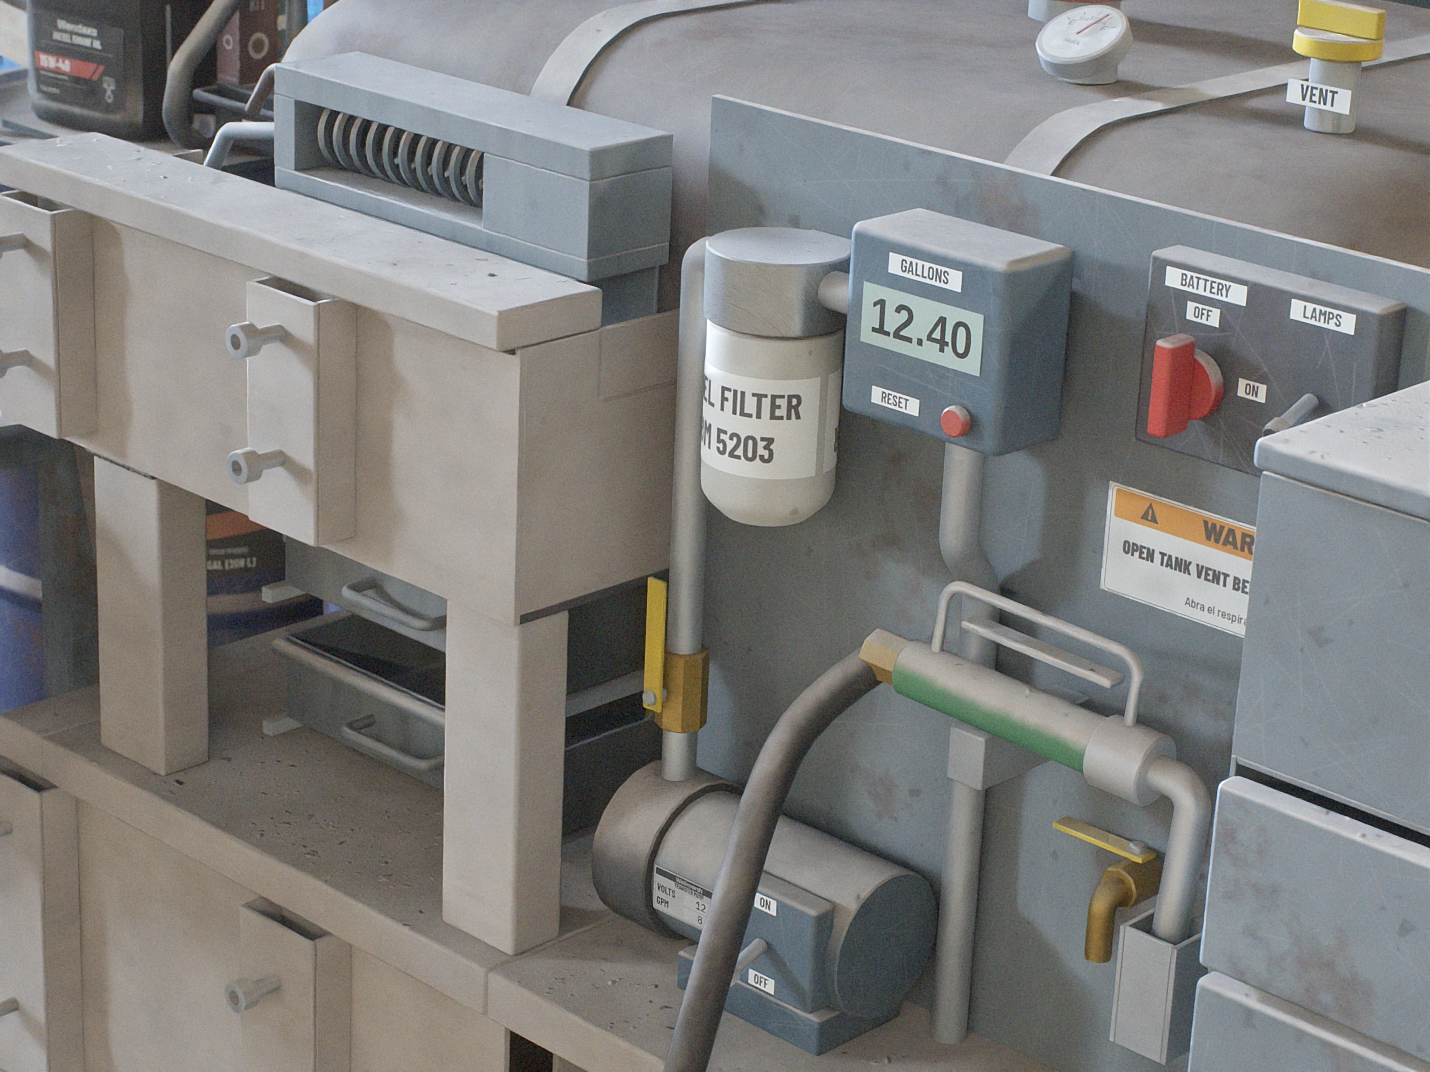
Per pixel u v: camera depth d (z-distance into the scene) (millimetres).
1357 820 1892
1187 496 2037
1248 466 1961
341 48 2569
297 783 2623
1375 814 1749
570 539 2273
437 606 2510
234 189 2447
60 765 2676
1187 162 2085
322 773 2644
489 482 2238
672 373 2305
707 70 2340
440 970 2370
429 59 2499
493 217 2311
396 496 2314
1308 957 1775
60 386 2524
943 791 2244
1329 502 1725
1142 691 2098
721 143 2255
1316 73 2143
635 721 2703
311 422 2299
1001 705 2035
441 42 2500
